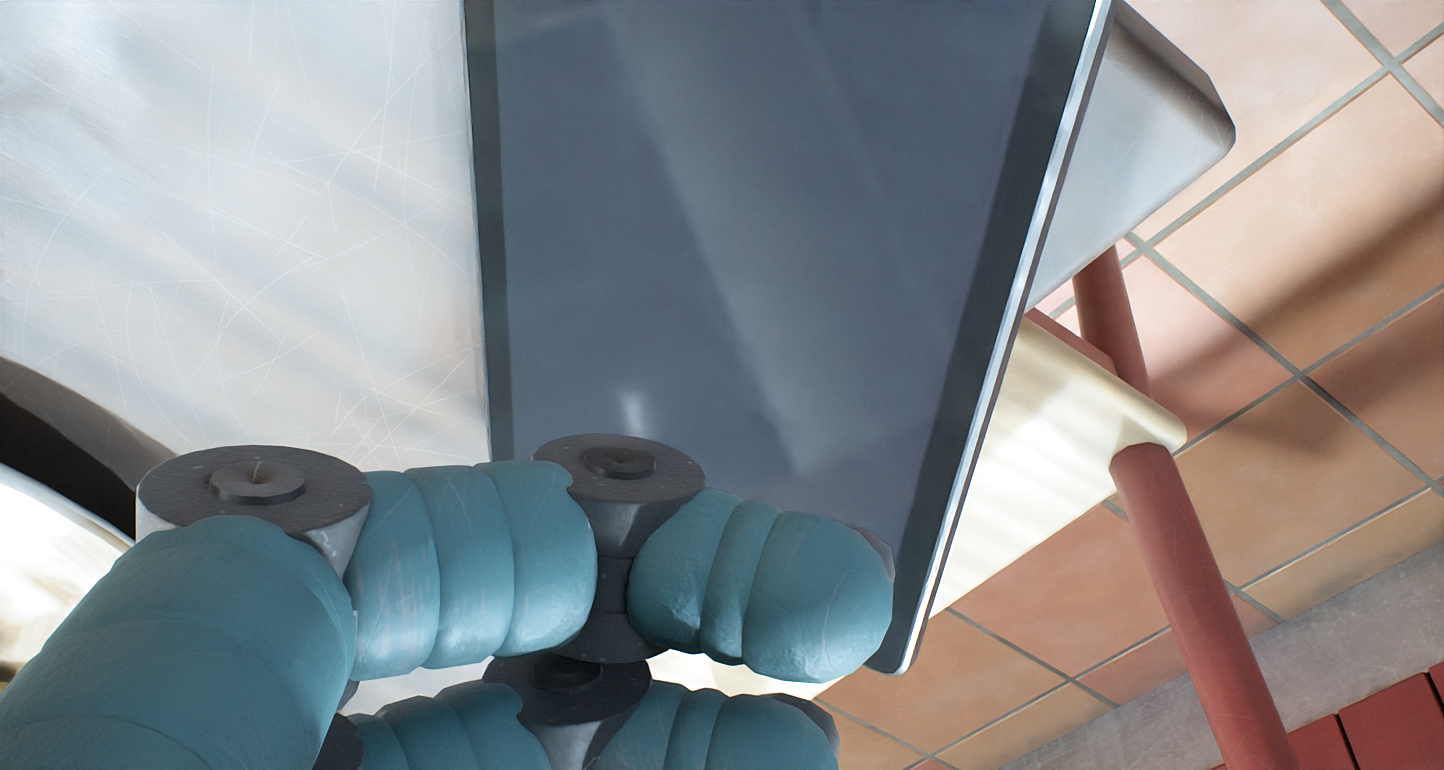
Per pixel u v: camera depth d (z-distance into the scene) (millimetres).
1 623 357
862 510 252
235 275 282
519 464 87
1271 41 1057
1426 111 1099
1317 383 1315
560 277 257
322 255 278
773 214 220
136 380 304
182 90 251
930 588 257
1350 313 1251
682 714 89
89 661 59
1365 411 1340
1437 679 1392
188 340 295
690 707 89
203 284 284
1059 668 1661
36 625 357
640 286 247
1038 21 177
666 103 218
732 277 233
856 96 198
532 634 84
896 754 1809
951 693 1705
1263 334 1271
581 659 89
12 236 276
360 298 286
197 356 299
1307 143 1122
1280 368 1302
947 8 182
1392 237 1189
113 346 297
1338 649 1510
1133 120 251
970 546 785
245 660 62
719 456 264
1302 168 1140
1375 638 1481
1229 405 1338
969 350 216
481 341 283
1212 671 629
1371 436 1368
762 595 84
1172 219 1180
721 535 86
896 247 211
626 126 225
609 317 256
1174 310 1253
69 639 62
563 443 93
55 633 64
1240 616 1580
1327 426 1356
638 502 85
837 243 217
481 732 85
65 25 242
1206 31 1052
